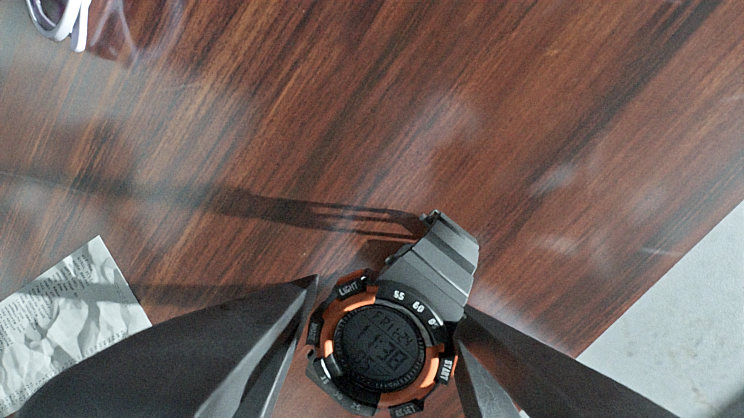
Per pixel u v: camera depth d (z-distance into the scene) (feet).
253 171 0.548
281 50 0.512
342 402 0.310
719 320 0.457
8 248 0.669
